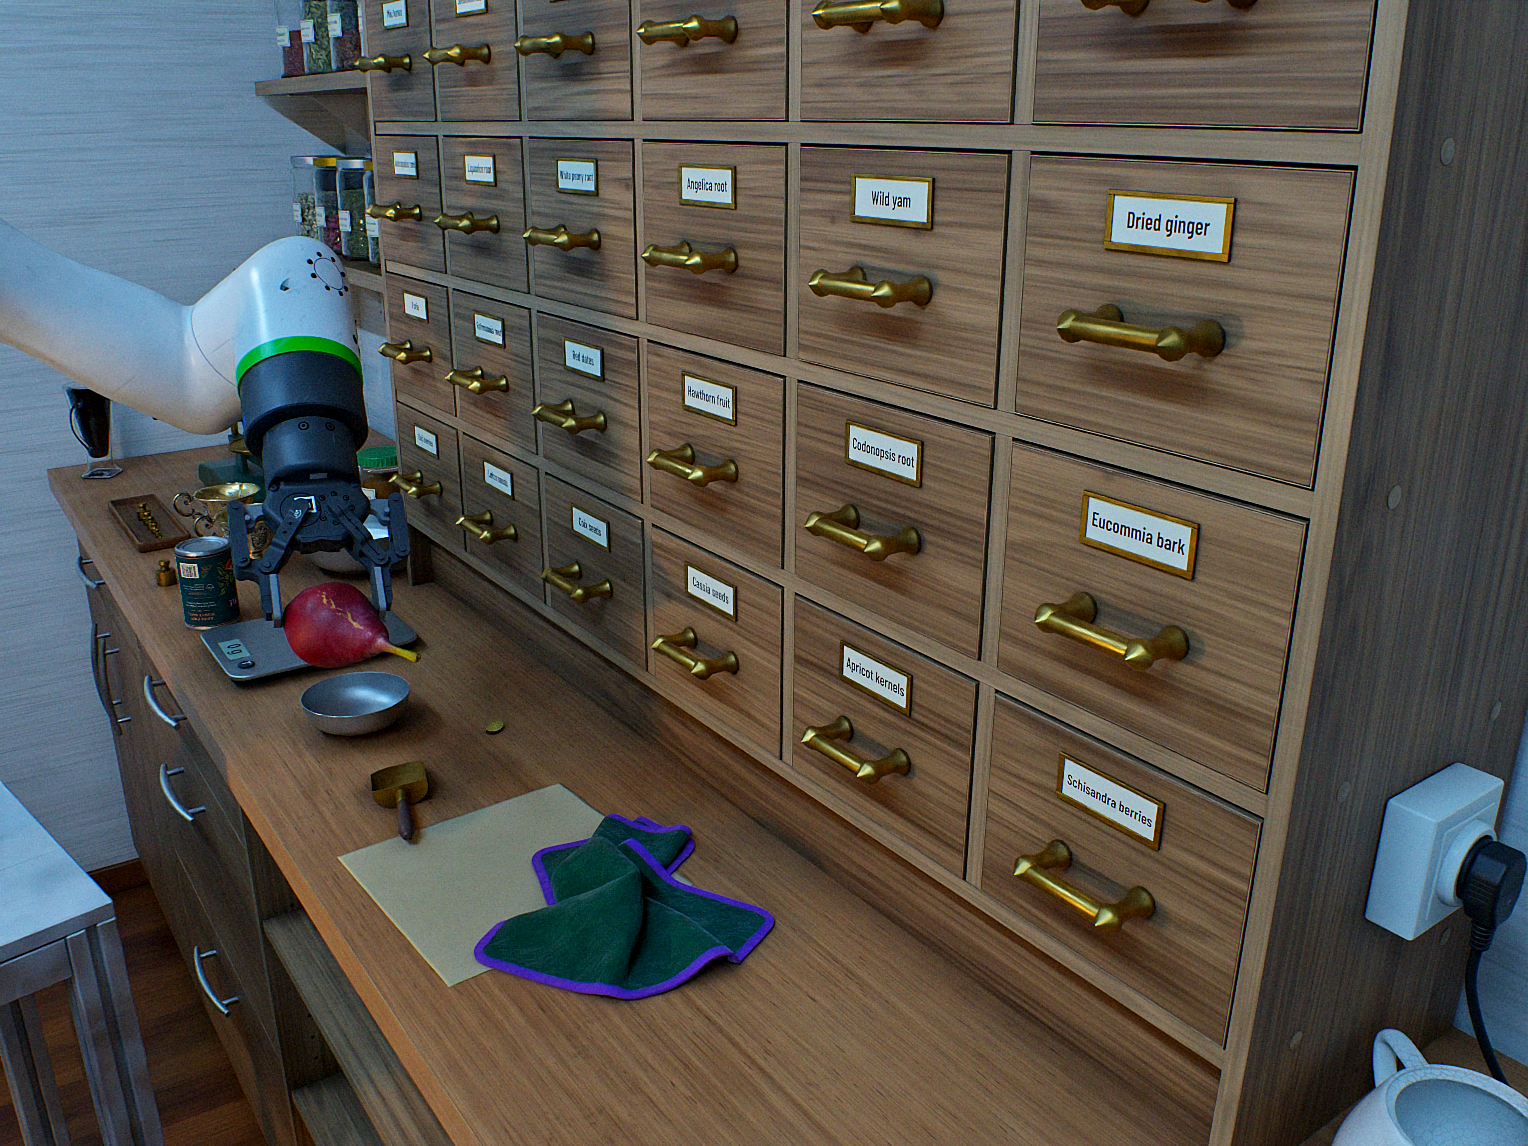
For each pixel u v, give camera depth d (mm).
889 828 937
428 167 1416
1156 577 693
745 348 977
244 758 1260
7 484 2288
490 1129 796
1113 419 697
